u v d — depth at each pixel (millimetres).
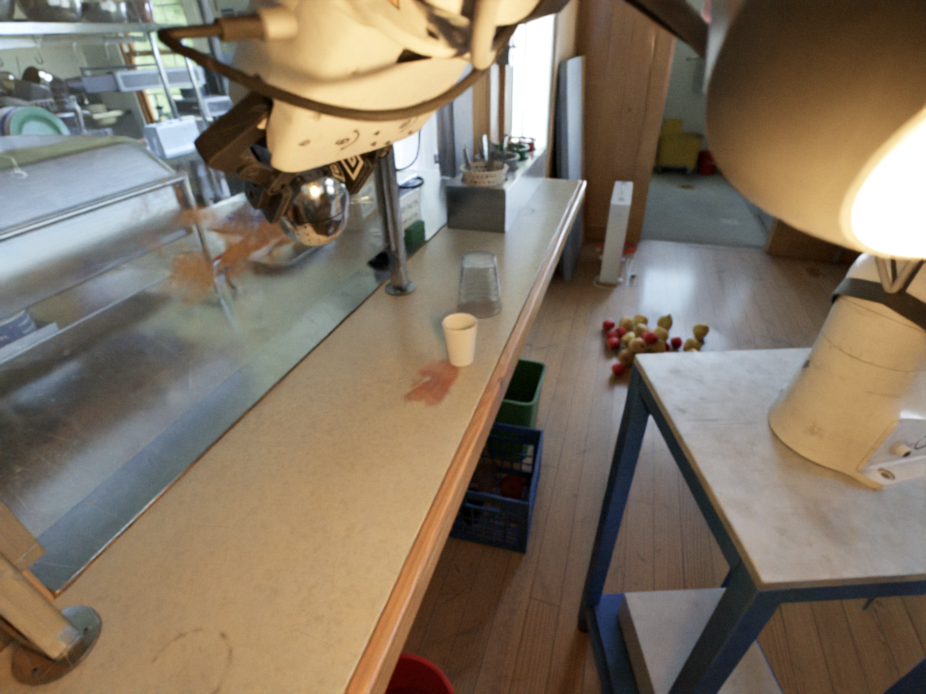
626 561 1380
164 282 932
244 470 516
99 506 475
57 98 2210
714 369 716
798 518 493
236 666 352
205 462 527
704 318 2538
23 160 580
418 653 1185
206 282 868
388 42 169
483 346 712
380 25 159
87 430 575
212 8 3531
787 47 79
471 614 1264
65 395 635
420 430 563
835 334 514
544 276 913
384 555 428
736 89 91
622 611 1072
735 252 3284
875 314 469
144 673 348
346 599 394
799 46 77
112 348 732
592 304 2697
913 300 441
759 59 84
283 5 162
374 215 1241
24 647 360
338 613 384
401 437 554
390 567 418
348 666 351
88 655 359
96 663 354
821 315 2537
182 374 670
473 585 1331
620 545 1424
